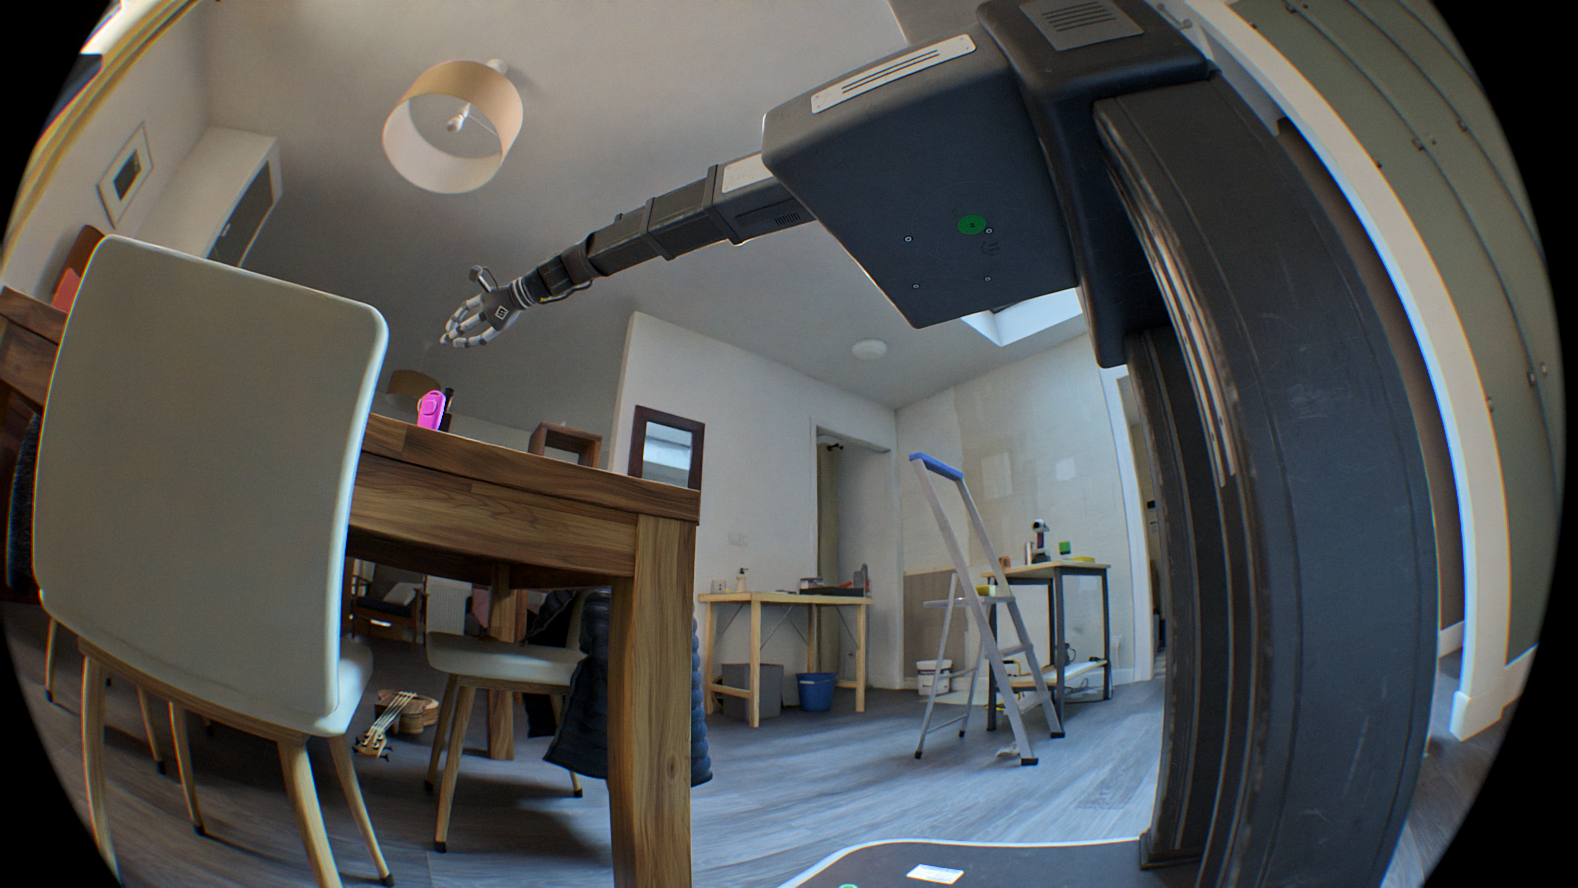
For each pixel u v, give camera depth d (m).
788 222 0.696
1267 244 0.165
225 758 0.491
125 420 0.164
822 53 1.641
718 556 3.321
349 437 0.325
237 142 1.261
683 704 0.616
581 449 3.305
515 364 4.111
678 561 0.676
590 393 4.674
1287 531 0.138
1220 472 0.203
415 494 0.490
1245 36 0.743
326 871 0.205
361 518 0.440
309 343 0.304
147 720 0.273
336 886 0.202
